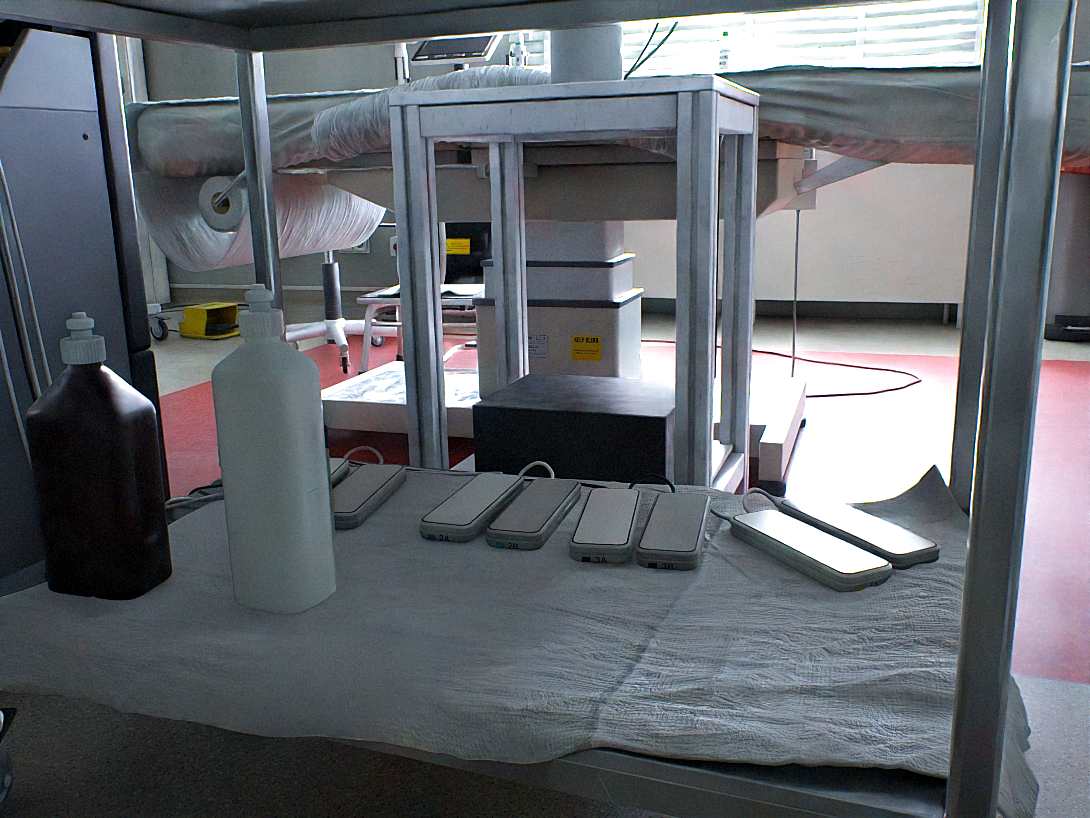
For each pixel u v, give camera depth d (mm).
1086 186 2972
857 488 1743
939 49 3296
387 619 781
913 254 3360
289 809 898
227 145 1834
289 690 683
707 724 604
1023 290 464
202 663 714
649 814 879
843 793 562
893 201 3341
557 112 1144
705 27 3513
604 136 1445
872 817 553
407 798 909
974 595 505
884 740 593
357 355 3139
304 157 1822
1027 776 617
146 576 844
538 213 1744
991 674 511
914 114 1451
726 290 1434
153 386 1282
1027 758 947
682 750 590
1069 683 1080
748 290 1423
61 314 1147
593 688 659
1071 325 3073
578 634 751
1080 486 1724
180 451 2084
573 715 621
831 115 1485
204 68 4289
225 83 4273
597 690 656
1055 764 937
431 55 3428
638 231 3644
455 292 2635
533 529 925
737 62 3507
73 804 913
